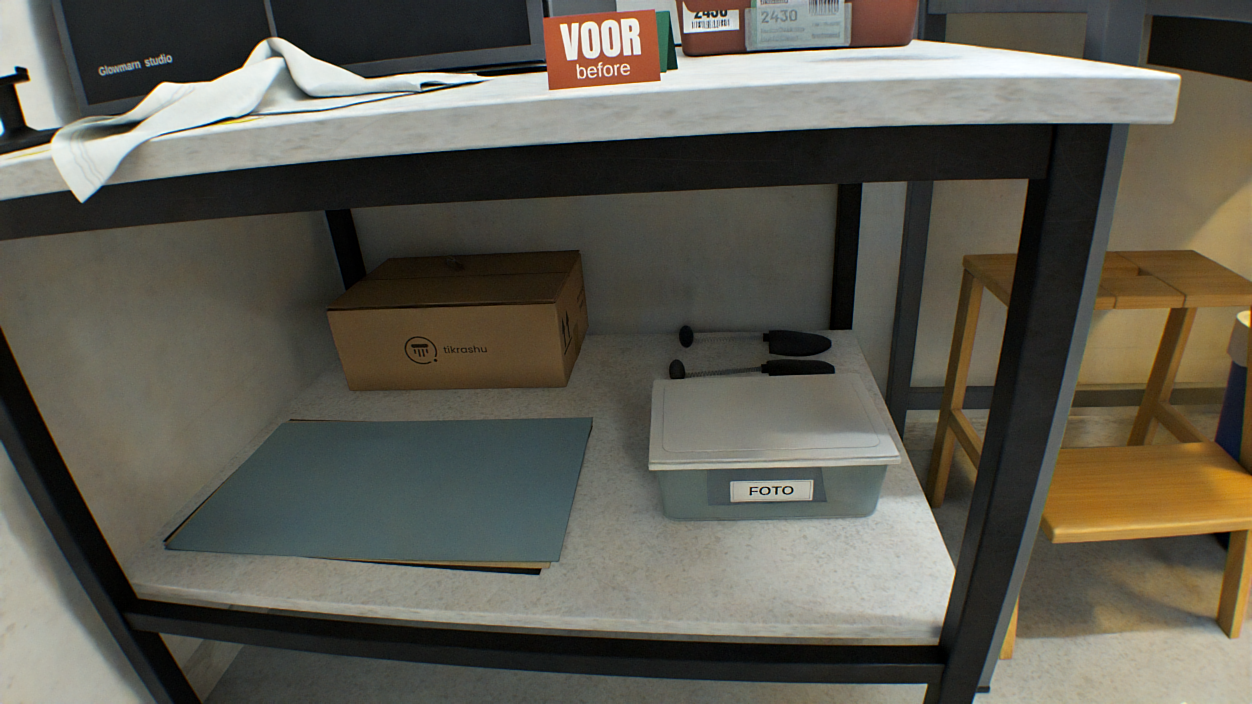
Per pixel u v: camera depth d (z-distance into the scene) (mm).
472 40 626
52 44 704
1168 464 879
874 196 1162
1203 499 806
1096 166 389
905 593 658
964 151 401
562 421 995
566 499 828
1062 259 417
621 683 928
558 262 1193
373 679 956
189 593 734
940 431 1143
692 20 668
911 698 862
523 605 686
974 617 561
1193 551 1025
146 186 475
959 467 1302
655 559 732
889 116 365
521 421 1004
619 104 380
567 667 656
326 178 457
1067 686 843
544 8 615
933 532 732
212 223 999
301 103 511
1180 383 1209
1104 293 847
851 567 697
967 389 1262
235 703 921
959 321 1043
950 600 592
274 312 1152
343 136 407
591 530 782
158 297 891
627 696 908
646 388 1079
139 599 741
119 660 790
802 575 693
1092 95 345
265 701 924
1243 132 1023
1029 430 474
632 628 663
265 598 716
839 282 1184
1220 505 791
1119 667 856
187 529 820
